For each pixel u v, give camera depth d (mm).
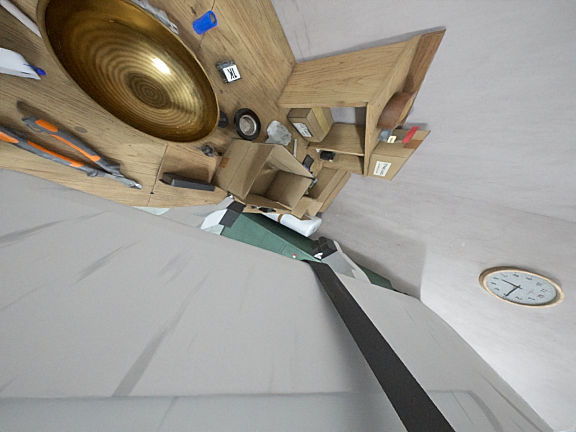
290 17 357
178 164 395
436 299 1126
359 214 1448
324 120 607
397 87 374
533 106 358
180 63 267
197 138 341
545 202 756
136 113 279
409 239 1234
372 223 1384
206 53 308
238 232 1671
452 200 1114
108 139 282
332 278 55
